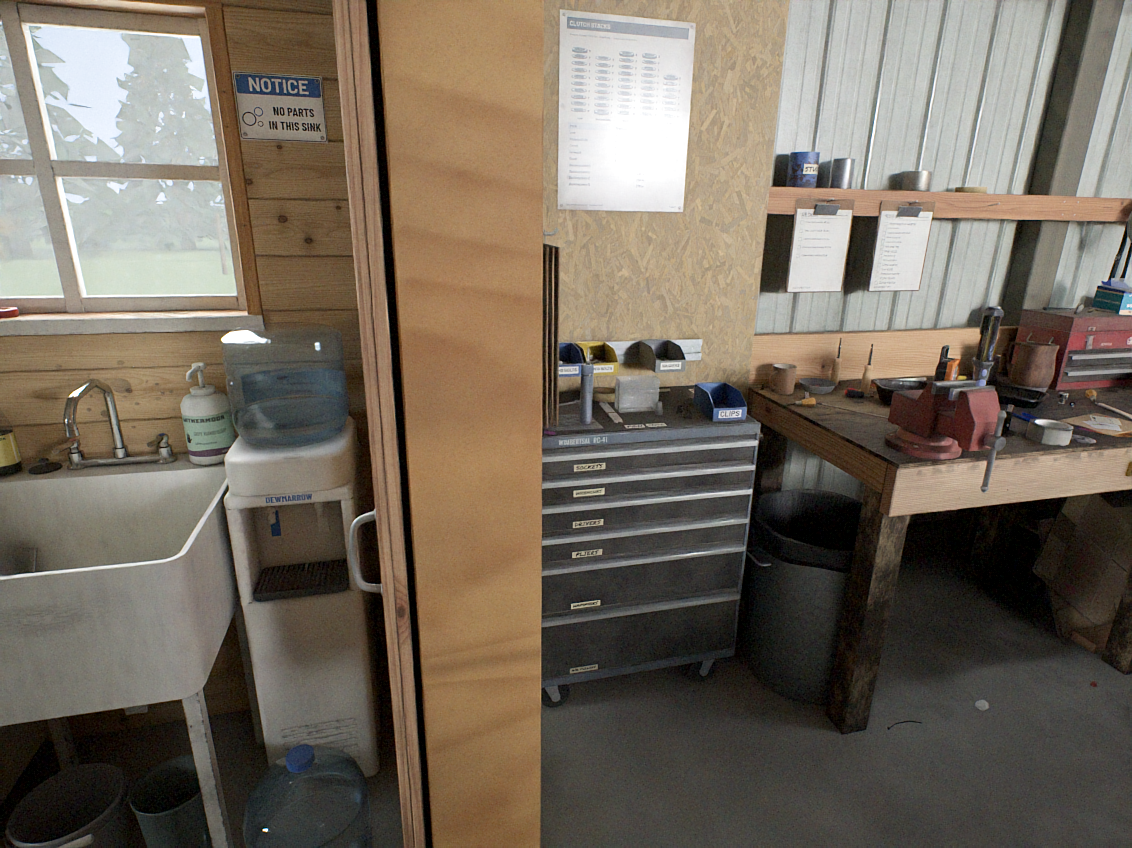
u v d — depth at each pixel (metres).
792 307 2.481
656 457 1.821
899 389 2.108
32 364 1.590
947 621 2.552
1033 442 1.837
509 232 0.865
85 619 1.210
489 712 1.101
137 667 1.271
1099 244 2.747
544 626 1.876
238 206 1.599
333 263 1.694
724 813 1.715
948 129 2.400
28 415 1.622
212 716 2.004
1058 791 1.801
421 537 0.969
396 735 1.038
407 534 1.877
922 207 2.310
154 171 1.611
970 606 2.654
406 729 1.039
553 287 0.955
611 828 1.667
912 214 2.301
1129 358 2.457
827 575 1.931
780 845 1.631
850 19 2.181
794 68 2.184
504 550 1.012
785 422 2.141
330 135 1.602
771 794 1.774
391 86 0.777
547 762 1.862
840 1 2.154
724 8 1.936
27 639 1.195
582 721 2.014
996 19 2.325
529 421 0.956
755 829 1.672
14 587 1.156
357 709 1.703
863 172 2.383
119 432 1.632
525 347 0.919
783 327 2.480
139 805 1.483
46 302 1.638
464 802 1.148
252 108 1.542
